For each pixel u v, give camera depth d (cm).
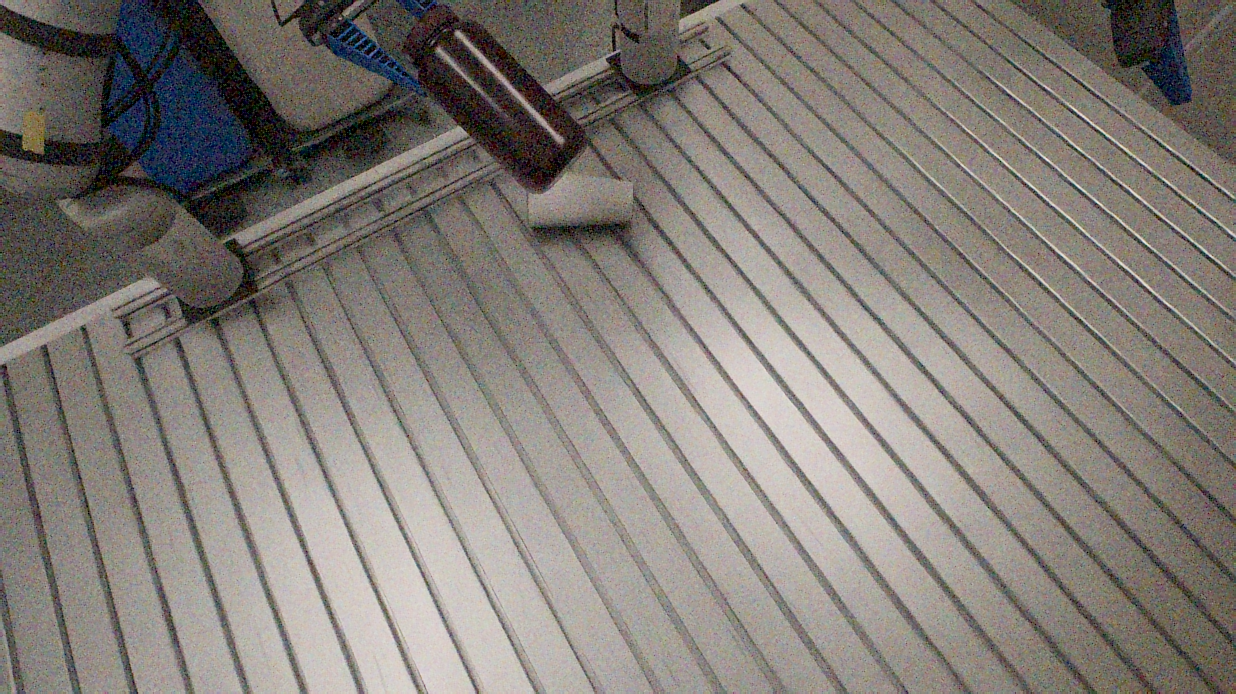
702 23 108.0
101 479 80.8
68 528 78.4
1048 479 76.3
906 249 91.2
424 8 69.4
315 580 74.9
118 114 66.6
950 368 82.6
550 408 82.5
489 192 97.2
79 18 53.8
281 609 73.6
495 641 71.3
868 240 91.1
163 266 78.3
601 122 101.8
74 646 72.8
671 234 92.8
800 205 94.0
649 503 76.9
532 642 71.1
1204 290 85.8
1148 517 74.1
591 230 93.6
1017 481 76.3
